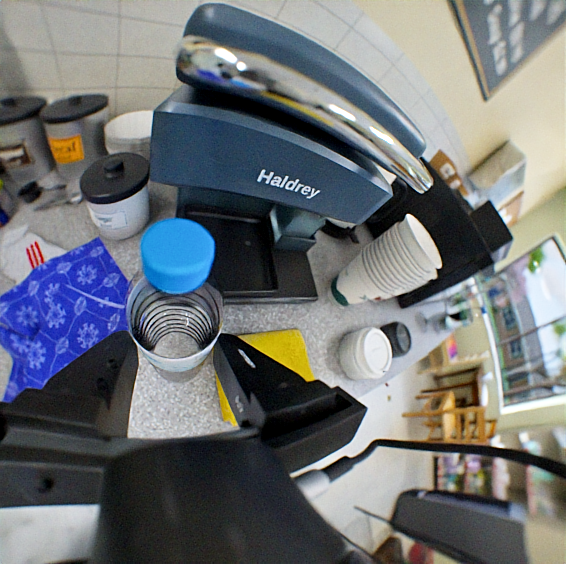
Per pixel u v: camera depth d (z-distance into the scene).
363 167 0.110
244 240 0.296
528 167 0.420
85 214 0.204
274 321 0.294
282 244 0.318
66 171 0.180
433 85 0.256
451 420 1.134
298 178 0.106
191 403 0.190
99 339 0.158
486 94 0.205
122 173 0.171
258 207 0.307
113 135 0.212
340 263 0.435
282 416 0.059
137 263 0.229
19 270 0.101
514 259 1.190
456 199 0.317
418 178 0.074
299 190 0.115
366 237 0.561
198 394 0.200
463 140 0.413
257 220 0.324
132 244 0.234
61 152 0.144
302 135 0.085
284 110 0.071
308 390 0.072
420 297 0.417
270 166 0.095
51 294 0.129
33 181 0.130
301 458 0.054
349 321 0.369
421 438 1.426
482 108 0.260
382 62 0.232
